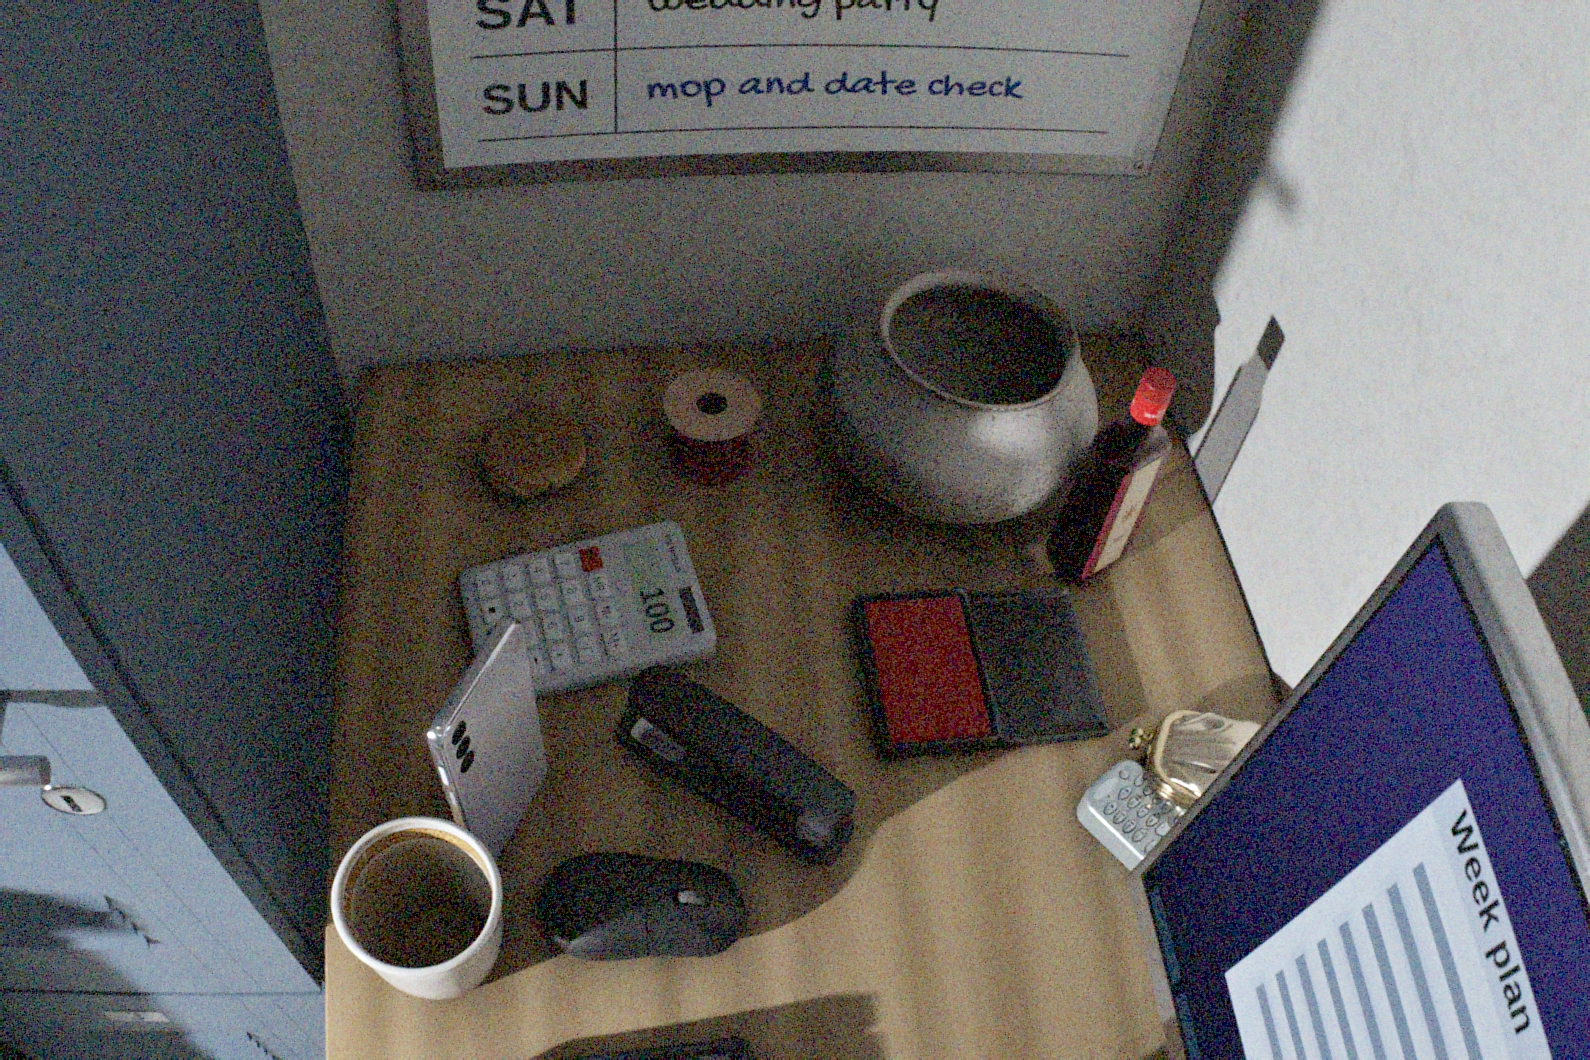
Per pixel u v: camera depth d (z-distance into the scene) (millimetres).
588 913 666
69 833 530
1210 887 521
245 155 661
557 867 696
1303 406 772
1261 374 823
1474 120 561
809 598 838
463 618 809
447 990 618
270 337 725
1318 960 437
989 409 766
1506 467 573
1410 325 645
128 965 678
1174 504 909
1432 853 375
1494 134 547
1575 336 510
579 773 754
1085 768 781
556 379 932
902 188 875
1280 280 784
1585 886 305
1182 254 923
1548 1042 312
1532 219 529
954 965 702
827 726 785
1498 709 345
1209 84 823
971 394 919
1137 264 961
